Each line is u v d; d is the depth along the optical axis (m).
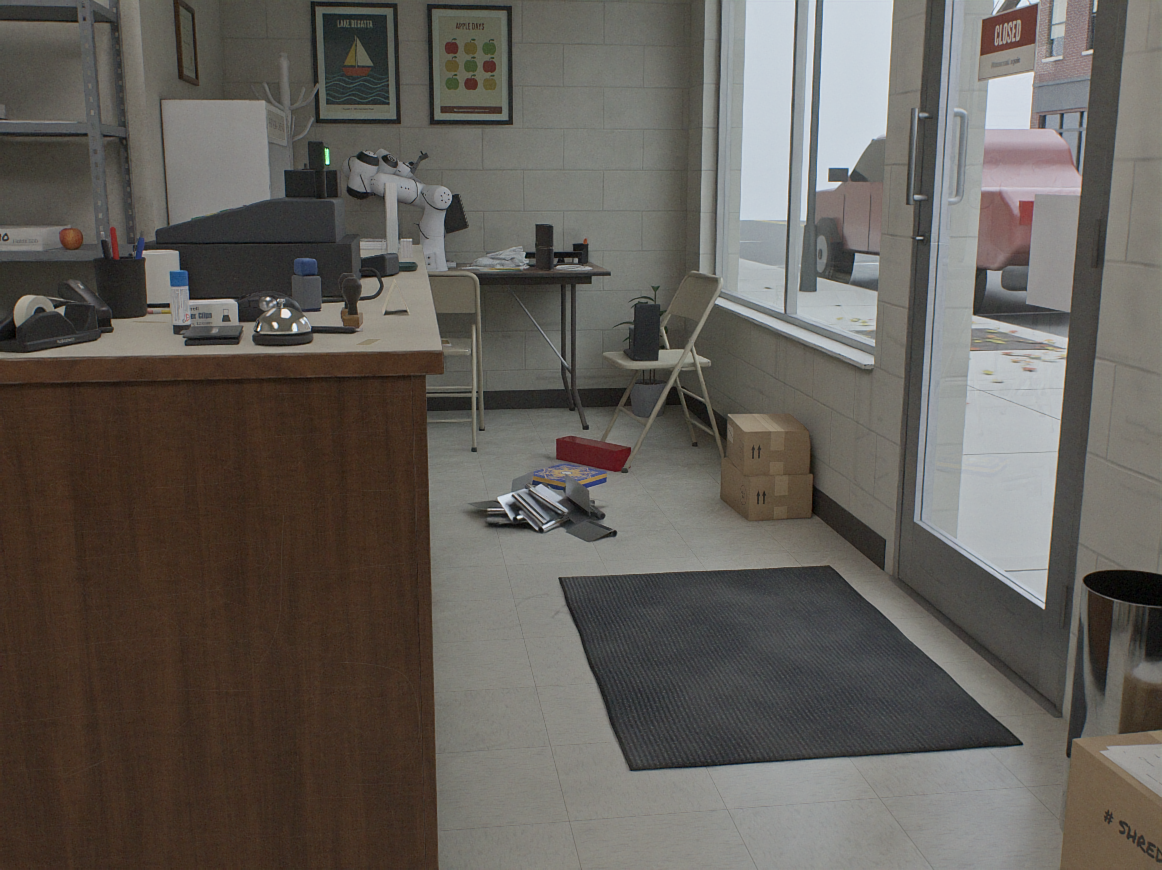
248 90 5.706
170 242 2.282
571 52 5.887
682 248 6.169
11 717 1.662
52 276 4.052
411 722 1.750
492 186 5.965
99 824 1.713
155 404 1.603
